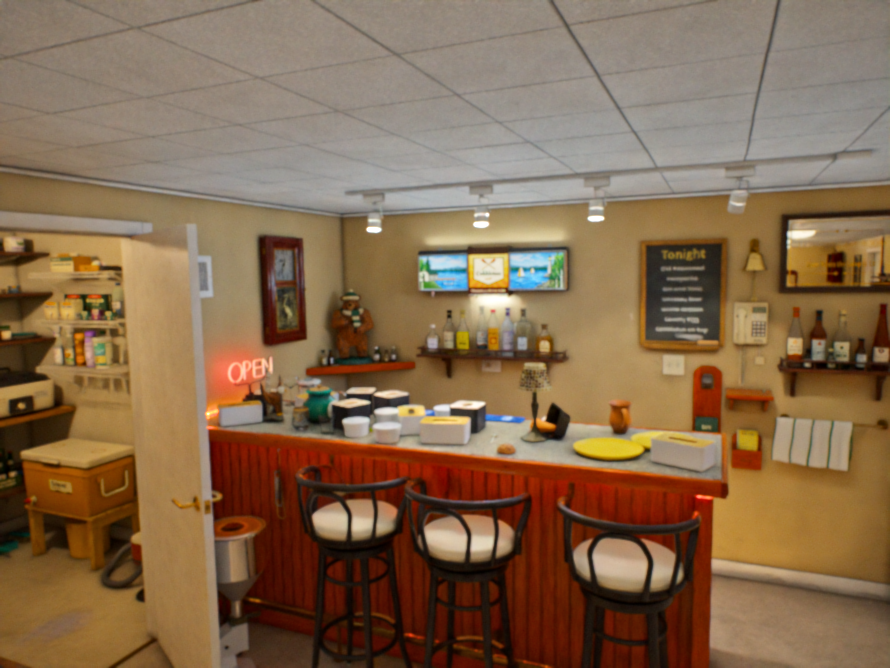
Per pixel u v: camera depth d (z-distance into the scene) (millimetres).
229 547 2624
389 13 1046
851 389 3371
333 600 3093
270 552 3221
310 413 3086
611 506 2508
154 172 2585
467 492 2751
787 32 1162
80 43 1156
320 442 2792
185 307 2370
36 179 2497
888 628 3139
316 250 4232
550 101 1608
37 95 1477
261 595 3273
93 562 3905
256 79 1387
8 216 2388
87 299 4106
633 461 2419
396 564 2930
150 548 3109
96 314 3919
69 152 2147
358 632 3043
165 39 1149
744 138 2113
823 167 2766
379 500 2932
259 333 3728
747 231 3492
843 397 3390
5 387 4043
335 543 2444
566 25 1121
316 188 3152
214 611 2448
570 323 3929
